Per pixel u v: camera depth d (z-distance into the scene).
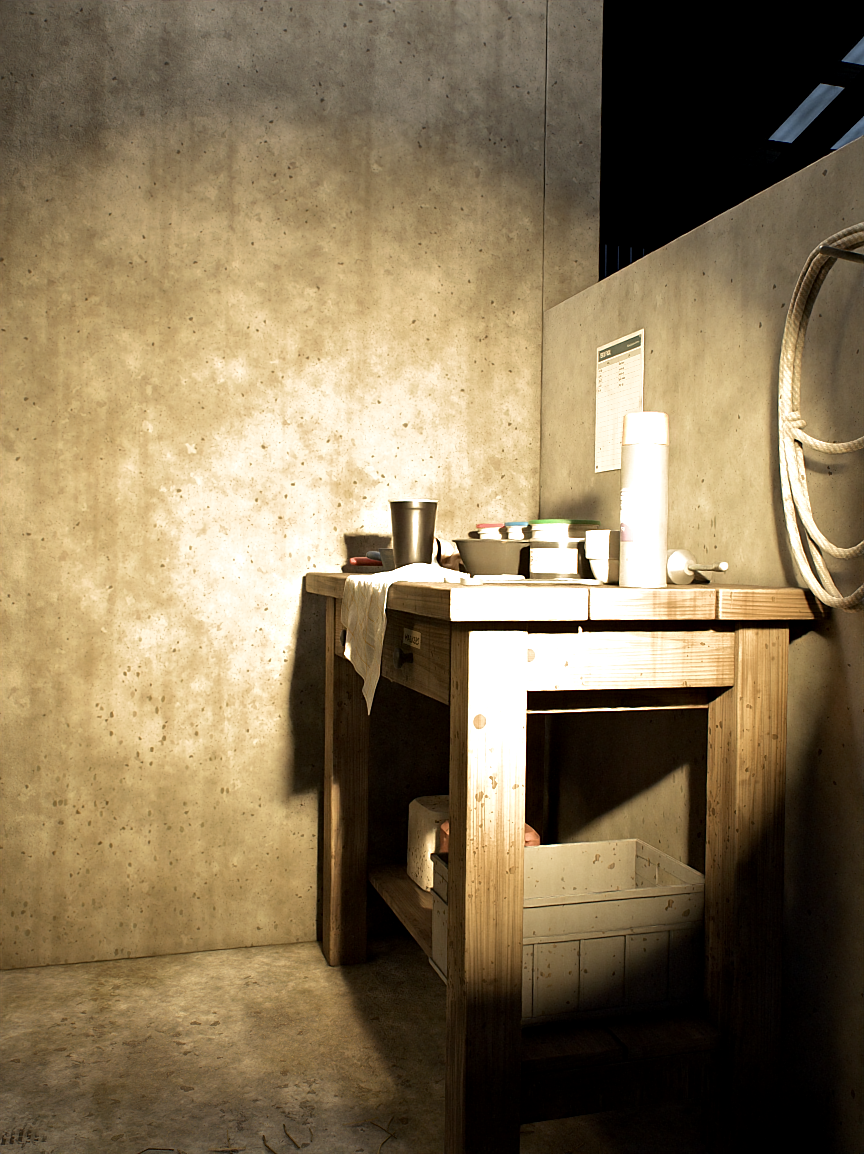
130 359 2.321
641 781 2.098
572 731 2.413
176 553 2.359
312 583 2.324
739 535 1.776
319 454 2.446
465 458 2.548
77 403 2.291
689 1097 1.554
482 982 1.443
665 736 2.009
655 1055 1.538
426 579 1.686
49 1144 1.611
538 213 2.587
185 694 2.372
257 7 2.381
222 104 2.364
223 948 2.410
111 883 2.336
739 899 1.556
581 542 1.733
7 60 2.235
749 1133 1.571
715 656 1.548
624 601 1.450
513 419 2.581
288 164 2.410
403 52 2.480
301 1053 1.916
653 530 1.480
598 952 1.592
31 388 2.264
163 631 2.355
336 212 2.444
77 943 2.319
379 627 1.721
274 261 2.406
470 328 2.544
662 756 2.019
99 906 2.330
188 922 2.386
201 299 2.361
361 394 2.471
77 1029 2.000
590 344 2.336
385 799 2.512
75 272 2.284
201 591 2.377
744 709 1.551
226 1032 1.996
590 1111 1.508
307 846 2.460
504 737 1.444
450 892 1.499
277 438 2.417
